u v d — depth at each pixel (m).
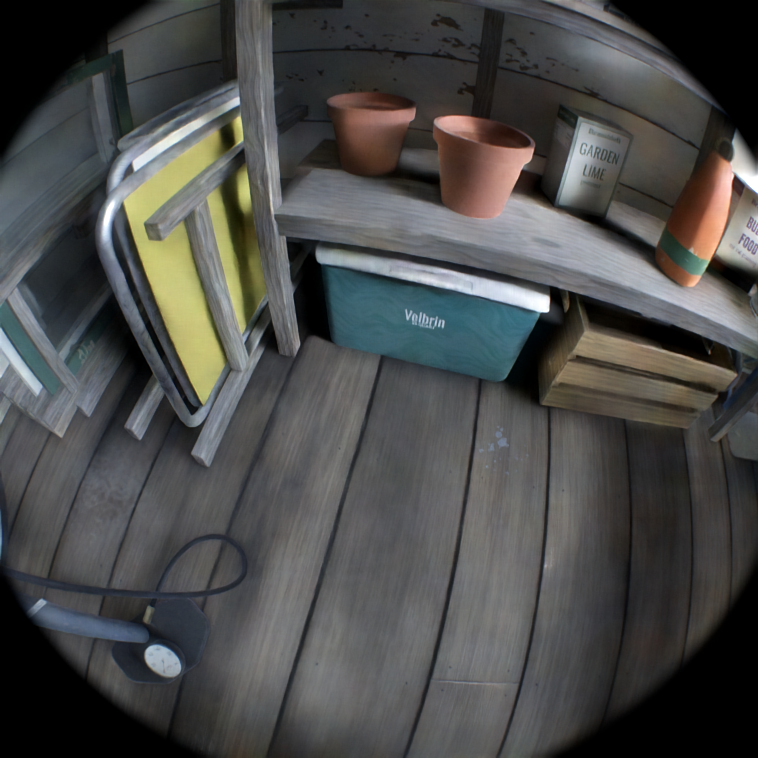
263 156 0.499
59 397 0.670
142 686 0.395
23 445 0.655
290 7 0.367
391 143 0.612
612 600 0.538
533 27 0.530
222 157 0.531
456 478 0.707
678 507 0.646
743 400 0.625
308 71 0.734
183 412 0.631
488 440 0.758
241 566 0.583
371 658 0.499
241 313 0.808
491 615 0.546
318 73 0.737
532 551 0.617
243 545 0.608
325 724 0.412
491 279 0.642
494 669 0.480
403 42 0.642
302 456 0.723
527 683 0.455
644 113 0.592
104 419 0.732
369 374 0.844
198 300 0.617
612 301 0.560
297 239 1.070
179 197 0.449
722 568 0.526
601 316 0.947
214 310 0.645
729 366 0.604
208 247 0.547
